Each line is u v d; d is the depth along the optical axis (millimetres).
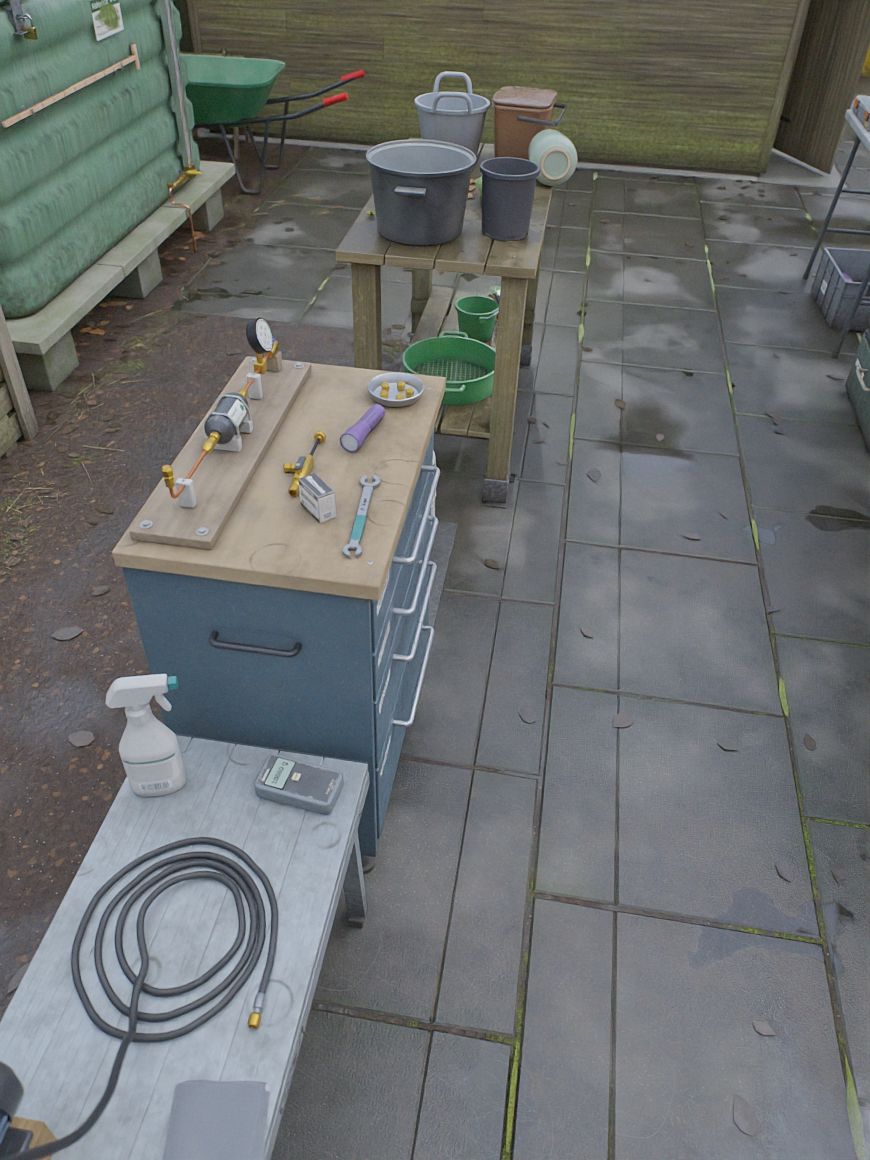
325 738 1593
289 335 3780
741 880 1925
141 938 1255
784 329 3958
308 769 1465
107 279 3552
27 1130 1008
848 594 2634
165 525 1378
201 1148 1067
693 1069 1634
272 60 5078
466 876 1913
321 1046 1645
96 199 3578
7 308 3218
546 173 2813
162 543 1371
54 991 1215
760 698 2318
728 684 2351
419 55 5417
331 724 1564
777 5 4972
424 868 1925
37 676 2305
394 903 1862
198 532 1365
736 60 5172
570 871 1929
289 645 1447
